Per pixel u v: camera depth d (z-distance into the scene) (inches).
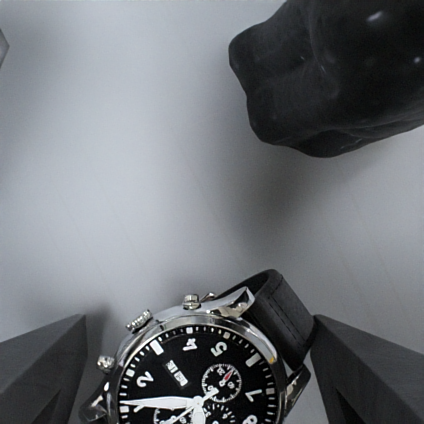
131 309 6.26
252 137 6.39
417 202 6.71
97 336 6.22
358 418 4.85
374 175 6.62
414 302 6.76
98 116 6.13
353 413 4.88
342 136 6.08
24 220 6.06
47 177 6.08
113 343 6.25
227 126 6.35
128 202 6.22
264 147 6.42
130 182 6.21
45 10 6.01
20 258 6.07
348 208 6.59
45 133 6.06
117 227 6.21
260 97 5.97
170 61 6.23
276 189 6.45
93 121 6.13
